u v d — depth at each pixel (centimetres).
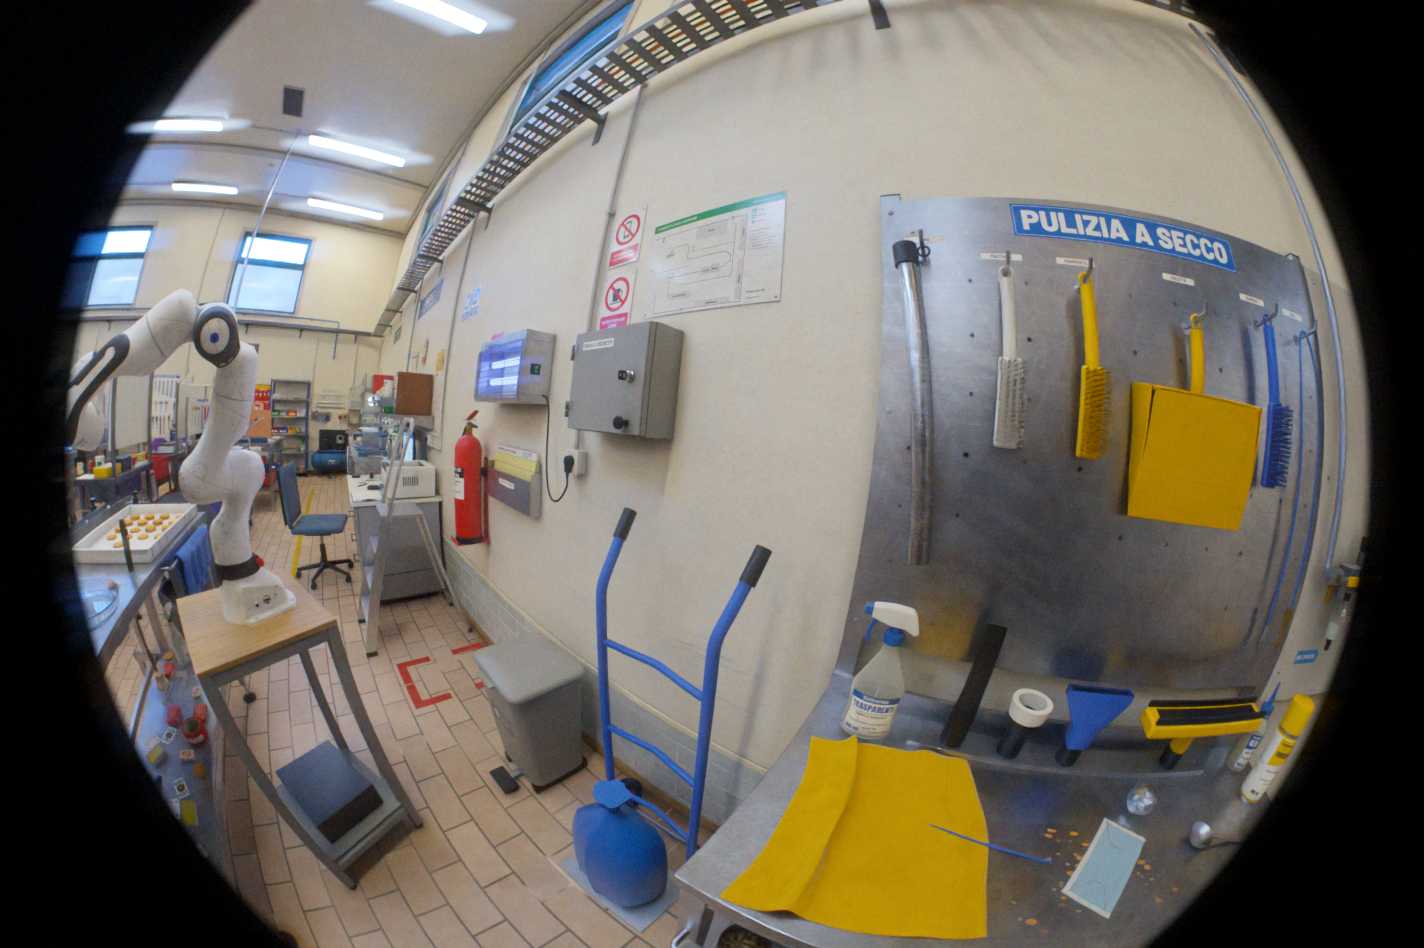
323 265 394.7
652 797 101.1
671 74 96.5
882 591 60.5
